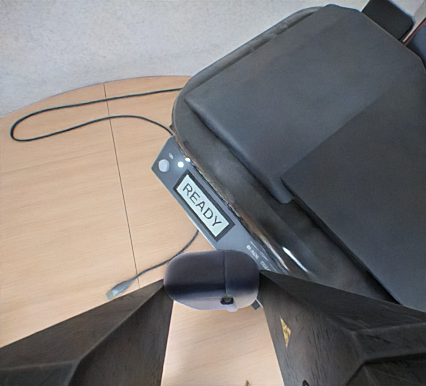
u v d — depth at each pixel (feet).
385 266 0.510
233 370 1.060
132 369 0.197
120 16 1.219
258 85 0.630
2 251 1.170
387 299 0.527
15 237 1.191
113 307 0.228
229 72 0.676
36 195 1.254
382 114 0.623
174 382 1.040
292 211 0.577
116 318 0.192
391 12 0.811
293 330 0.238
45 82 1.448
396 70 0.659
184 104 0.659
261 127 0.594
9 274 1.142
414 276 0.505
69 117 1.391
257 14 1.409
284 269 0.620
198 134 0.632
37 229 1.205
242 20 1.419
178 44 1.452
